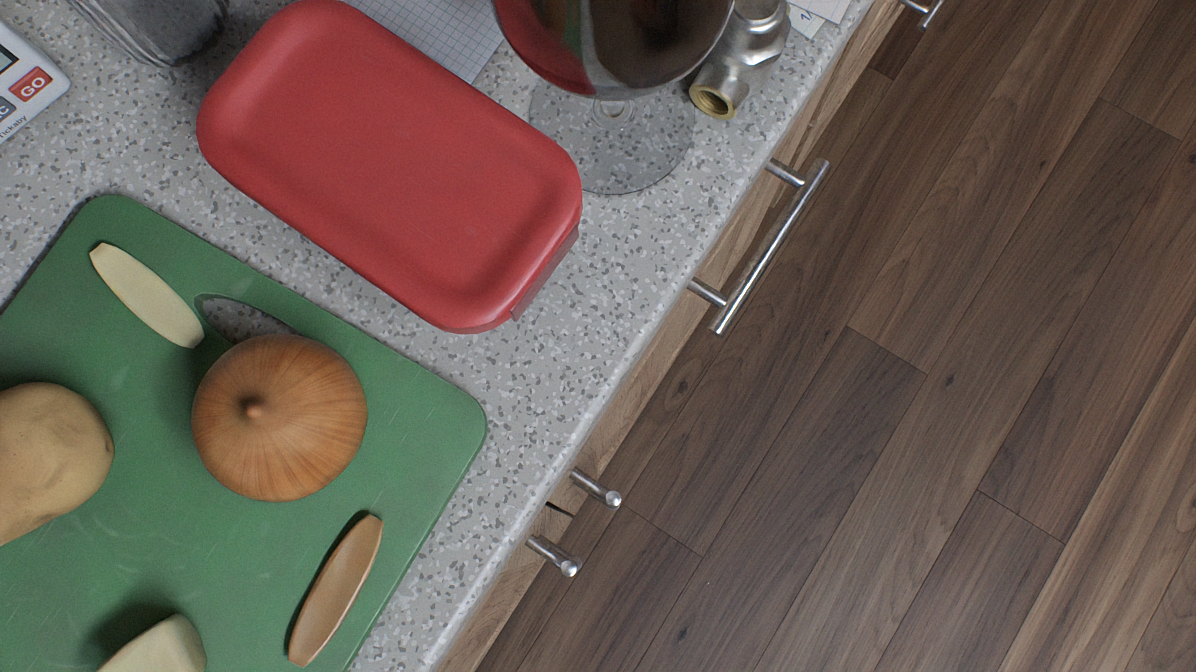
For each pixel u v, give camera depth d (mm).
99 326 489
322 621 457
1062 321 1424
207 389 428
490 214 443
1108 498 1373
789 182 657
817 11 528
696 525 1372
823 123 1287
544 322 498
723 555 1363
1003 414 1398
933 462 1385
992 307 1429
